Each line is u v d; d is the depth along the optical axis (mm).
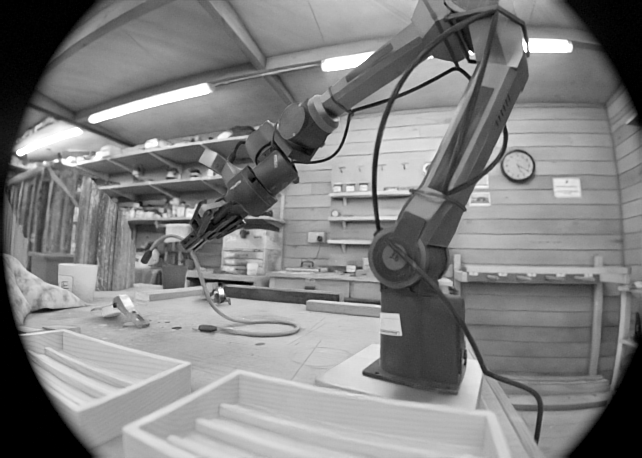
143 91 2214
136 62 1895
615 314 1772
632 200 1682
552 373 1865
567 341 1861
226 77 1962
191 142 2484
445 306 268
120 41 1678
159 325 467
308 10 1498
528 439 176
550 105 2048
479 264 2100
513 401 1623
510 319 1996
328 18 1546
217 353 356
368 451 165
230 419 199
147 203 3050
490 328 2029
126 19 1333
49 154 3364
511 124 2125
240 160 2794
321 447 173
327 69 1777
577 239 1913
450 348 258
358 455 165
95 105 2412
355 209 2349
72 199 2126
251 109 2500
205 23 1587
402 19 1514
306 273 2083
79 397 193
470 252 2126
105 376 230
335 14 1516
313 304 675
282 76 2062
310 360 349
